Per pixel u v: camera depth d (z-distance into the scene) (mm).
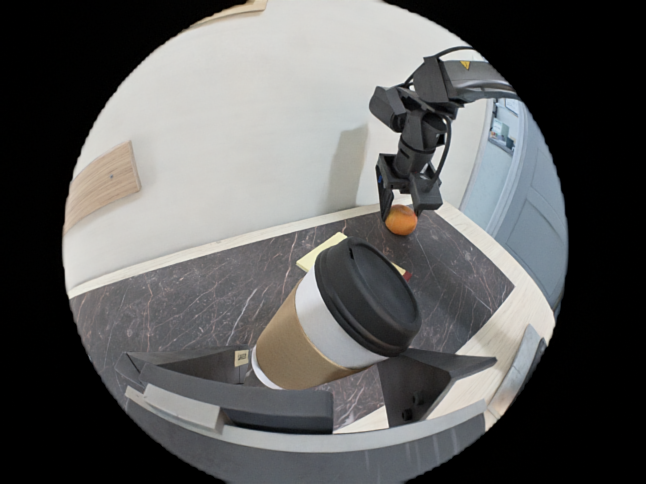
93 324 217
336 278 92
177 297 294
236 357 117
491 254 398
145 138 261
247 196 420
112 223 305
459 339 259
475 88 166
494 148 1258
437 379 54
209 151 334
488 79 136
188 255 362
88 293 259
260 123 343
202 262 351
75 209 214
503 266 370
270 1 171
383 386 112
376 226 444
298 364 105
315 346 97
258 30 225
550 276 894
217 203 399
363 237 416
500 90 133
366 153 474
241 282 326
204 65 234
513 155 1063
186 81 238
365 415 193
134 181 279
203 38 193
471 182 726
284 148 391
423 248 401
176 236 397
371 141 458
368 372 233
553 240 843
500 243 1354
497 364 217
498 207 1338
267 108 330
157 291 297
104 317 237
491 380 200
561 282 720
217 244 386
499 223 1362
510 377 181
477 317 283
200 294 303
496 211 1365
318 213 524
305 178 451
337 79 340
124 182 268
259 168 395
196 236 419
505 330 258
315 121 381
